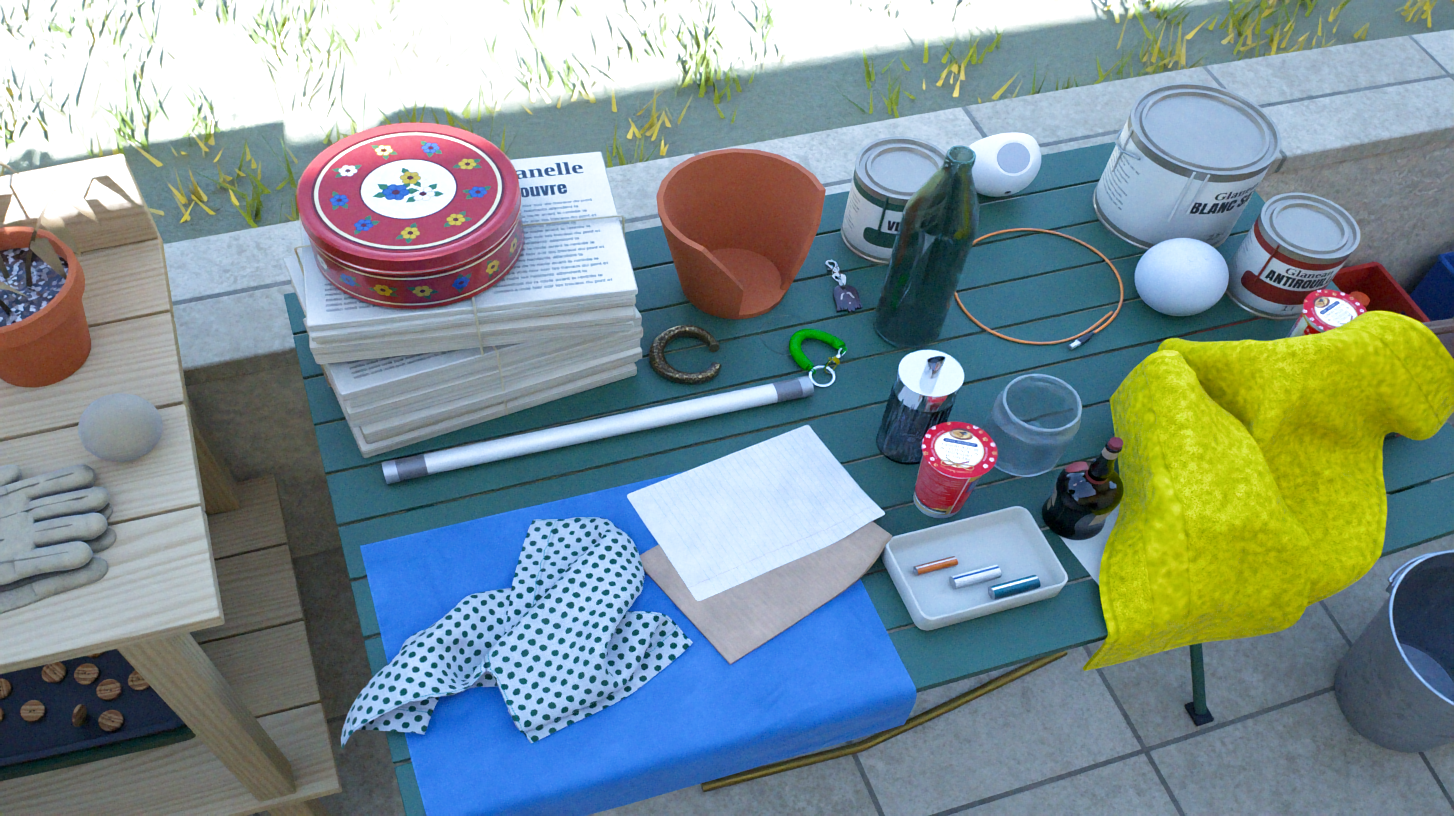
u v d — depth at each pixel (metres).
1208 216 1.522
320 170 1.201
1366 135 1.946
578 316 1.256
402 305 1.196
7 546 1.078
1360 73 2.041
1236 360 1.335
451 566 1.261
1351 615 2.085
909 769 1.885
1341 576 1.322
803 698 1.199
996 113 1.922
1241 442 1.300
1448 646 2.005
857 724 1.225
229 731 1.305
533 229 1.278
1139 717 1.956
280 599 1.674
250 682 1.602
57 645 1.053
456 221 1.172
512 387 1.339
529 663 1.182
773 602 1.255
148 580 1.096
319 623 1.970
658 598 1.254
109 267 1.308
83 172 1.230
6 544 1.080
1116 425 1.388
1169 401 1.298
